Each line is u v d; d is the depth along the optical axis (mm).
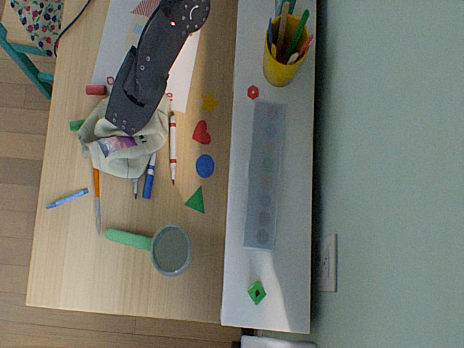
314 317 728
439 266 330
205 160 875
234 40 923
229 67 912
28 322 1512
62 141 881
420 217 368
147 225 853
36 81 1492
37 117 1642
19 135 1629
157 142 858
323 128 739
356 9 590
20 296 1527
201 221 855
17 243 1559
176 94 900
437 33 353
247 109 722
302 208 693
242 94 726
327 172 693
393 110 441
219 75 909
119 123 800
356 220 537
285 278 674
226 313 664
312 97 726
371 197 489
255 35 745
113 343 1502
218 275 837
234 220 689
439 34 349
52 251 843
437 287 331
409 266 383
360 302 506
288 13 709
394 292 412
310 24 749
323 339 663
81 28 925
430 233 349
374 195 480
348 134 592
